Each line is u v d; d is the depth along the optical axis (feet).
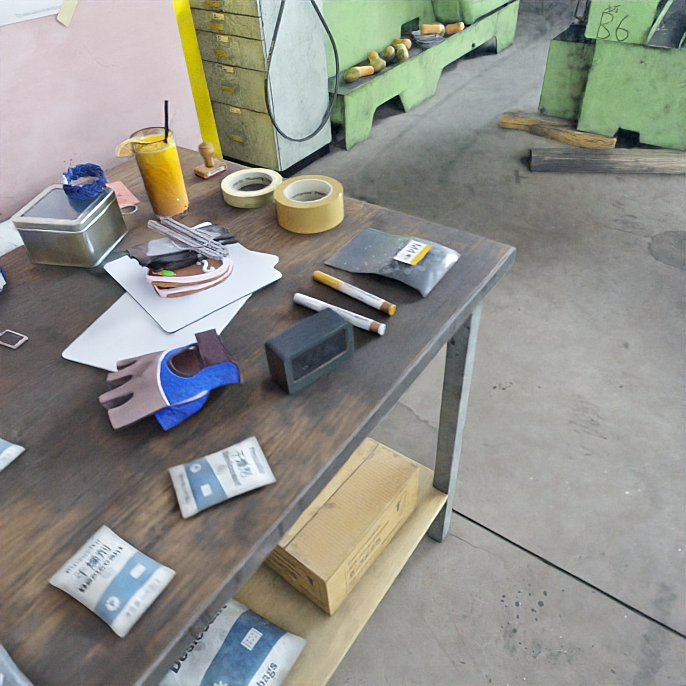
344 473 3.839
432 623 4.270
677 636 4.128
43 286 2.842
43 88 3.284
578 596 4.367
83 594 1.656
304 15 8.581
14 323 2.635
